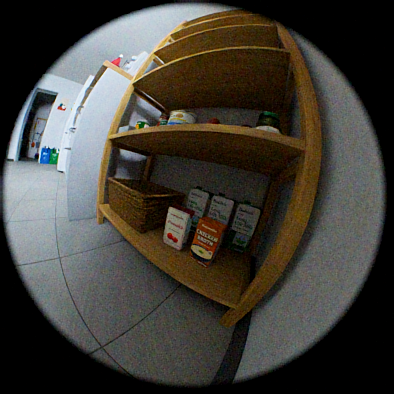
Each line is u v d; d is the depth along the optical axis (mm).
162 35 581
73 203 396
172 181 689
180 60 236
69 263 200
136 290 251
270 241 358
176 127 235
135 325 141
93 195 498
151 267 371
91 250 314
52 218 314
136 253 417
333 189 96
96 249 333
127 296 217
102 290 194
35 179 494
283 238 145
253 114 458
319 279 66
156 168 750
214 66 247
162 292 277
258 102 372
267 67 173
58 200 478
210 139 244
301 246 151
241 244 404
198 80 343
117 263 323
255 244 434
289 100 247
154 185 664
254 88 298
